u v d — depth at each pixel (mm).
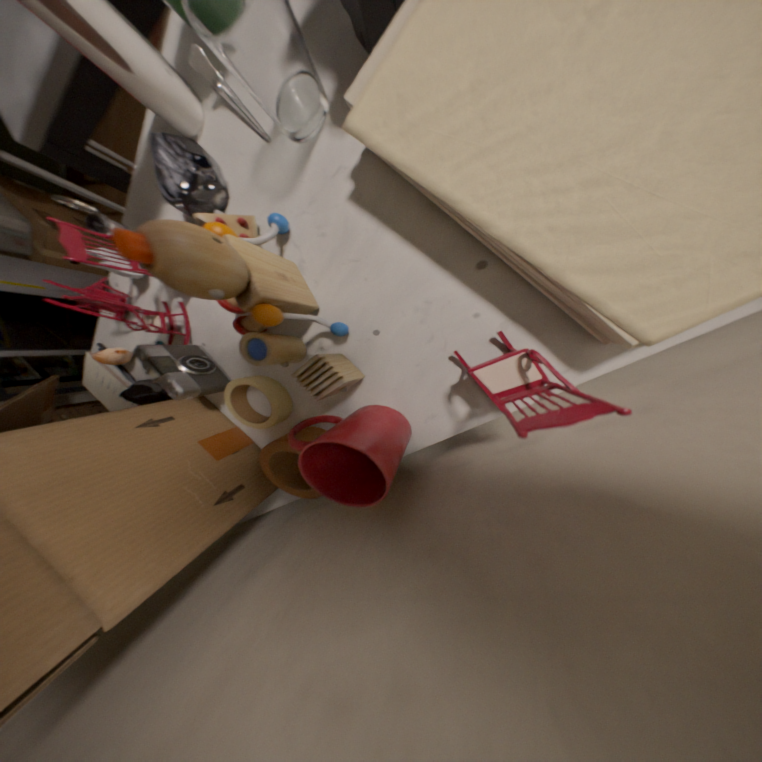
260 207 211
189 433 280
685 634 54
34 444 191
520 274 151
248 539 346
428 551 122
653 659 53
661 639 55
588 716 51
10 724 228
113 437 229
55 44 206
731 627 51
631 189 104
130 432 241
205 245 120
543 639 67
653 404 125
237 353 284
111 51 175
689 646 52
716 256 101
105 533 179
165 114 189
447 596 94
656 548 71
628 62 93
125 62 158
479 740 57
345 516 222
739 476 75
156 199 253
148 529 195
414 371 206
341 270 201
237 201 217
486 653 71
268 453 247
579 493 102
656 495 84
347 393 242
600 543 80
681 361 145
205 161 194
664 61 90
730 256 100
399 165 133
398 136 129
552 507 103
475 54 108
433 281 177
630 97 96
